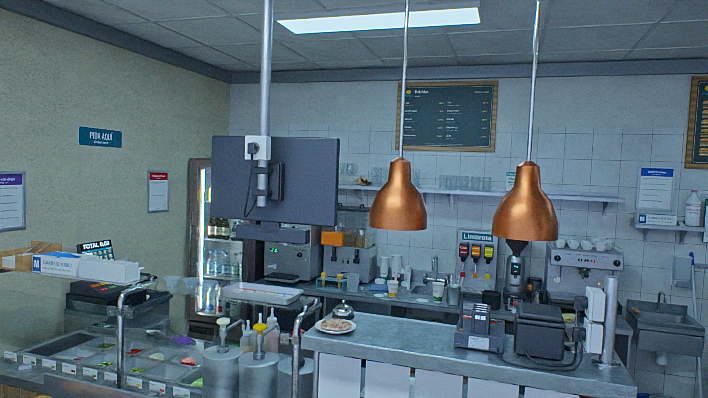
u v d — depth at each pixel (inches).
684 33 113.82
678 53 131.53
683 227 133.38
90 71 123.10
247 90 181.61
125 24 123.57
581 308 55.96
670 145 139.29
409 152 163.27
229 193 73.20
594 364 55.41
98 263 78.56
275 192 68.98
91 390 70.98
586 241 134.38
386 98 164.99
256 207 71.86
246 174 72.13
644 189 141.68
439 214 161.05
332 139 67.59
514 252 145.90
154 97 145.51
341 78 167.67
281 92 177.24
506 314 129.29
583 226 147.46
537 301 135.79
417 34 123.07
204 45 142.17
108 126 129.57
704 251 137.86
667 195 139.91
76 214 121.50
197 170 160.09
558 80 147.86
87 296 116.63
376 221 60.40
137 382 78.24
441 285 137.44
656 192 140.75
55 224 116.00
